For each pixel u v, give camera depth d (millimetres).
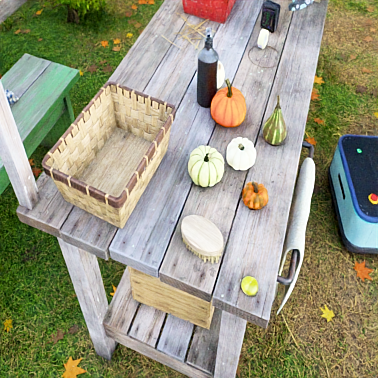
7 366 1564
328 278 1837
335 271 1854
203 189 1031
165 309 1420
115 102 1111
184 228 902
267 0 1468
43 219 959
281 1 1651
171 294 1336
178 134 1152
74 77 1985
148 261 899
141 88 1274
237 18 1556
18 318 1676
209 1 1487
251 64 1373
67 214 971
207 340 1379
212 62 1125
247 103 1246
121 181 1032
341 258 1905
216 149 1120
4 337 1628
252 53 1414
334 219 2043
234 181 1051
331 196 2135
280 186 1045
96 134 1070
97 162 1069
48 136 2219
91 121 1039
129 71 1327
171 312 1418
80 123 999
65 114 2048
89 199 920
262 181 1054
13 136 849
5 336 1633
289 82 1318
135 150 1100
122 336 1414
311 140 2388
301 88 1301
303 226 1085
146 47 1415
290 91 1289
